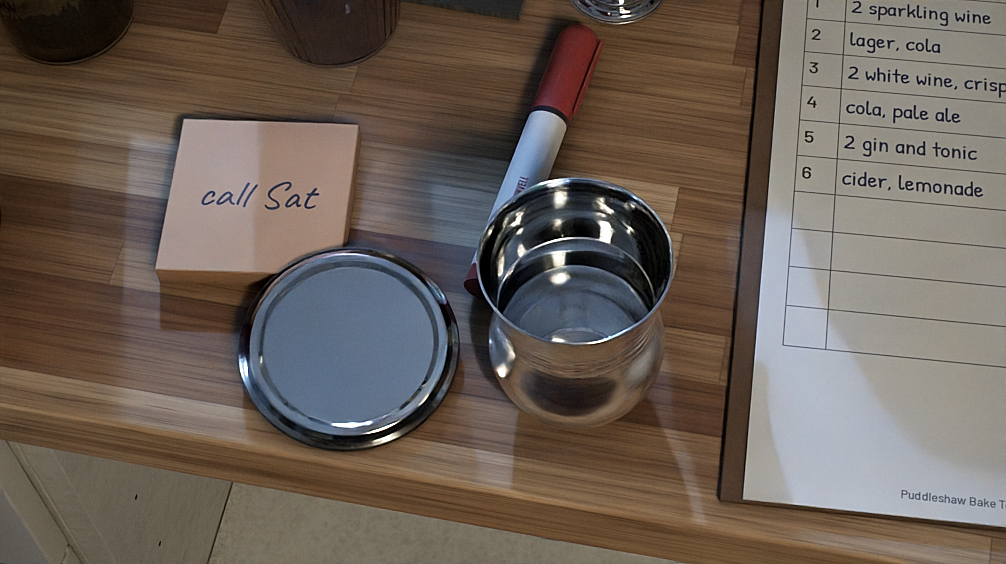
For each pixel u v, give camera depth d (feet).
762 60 2.682
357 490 2.453
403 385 2.423
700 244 2.539
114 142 2.674
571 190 2.259
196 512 3.708
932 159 2.578
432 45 2.736
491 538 3.829
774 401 2.399
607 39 2.727
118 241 2.587
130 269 2.562
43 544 3.087
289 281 2.480
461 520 2.465
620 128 2.644
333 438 2.393
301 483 2.473
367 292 2.478
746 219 2.545
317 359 2.438
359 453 2.402
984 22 2.696
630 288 2.404
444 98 2.686
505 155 2.630
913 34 2.690
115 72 2.739
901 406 2.386
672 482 2.361
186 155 2.615
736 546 2.350
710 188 2.585
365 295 2.476
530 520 2.417
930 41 2.682
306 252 2.524
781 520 2.327
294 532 3.857
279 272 2.499
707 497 2.348
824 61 2.673
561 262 2.394
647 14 2.743
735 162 2.605
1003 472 2.332
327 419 2.404
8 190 2.640
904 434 2.366
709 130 2.635
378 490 2.438
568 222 2.303
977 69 2.653
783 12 2.722
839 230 2.526
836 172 2.574
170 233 2.550
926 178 2.562
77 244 2.587
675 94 2.670
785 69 2.669
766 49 2.692
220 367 2.477
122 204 2.618
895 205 2.542
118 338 2.507
